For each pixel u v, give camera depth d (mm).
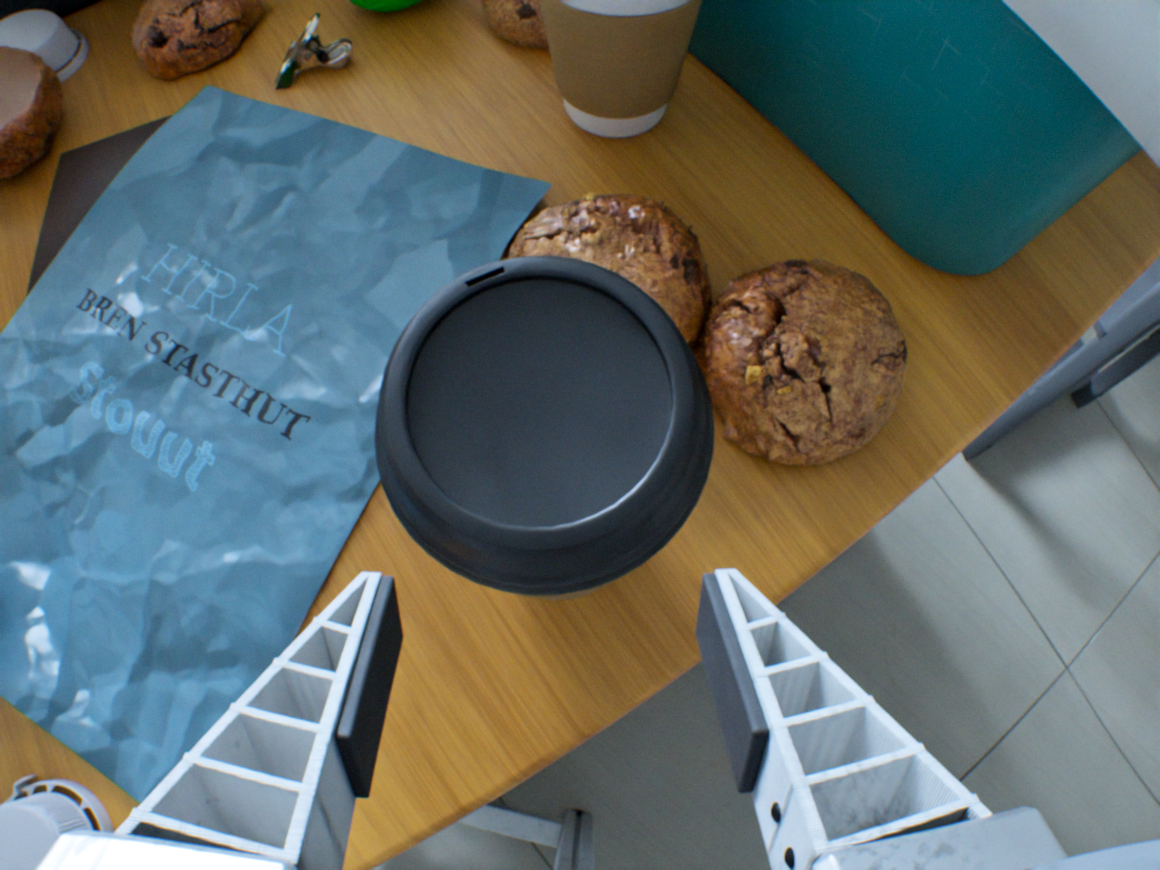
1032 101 169
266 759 75
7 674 185
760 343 218
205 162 274
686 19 220
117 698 198
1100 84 133
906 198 242
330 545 220
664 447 123
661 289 221
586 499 121
